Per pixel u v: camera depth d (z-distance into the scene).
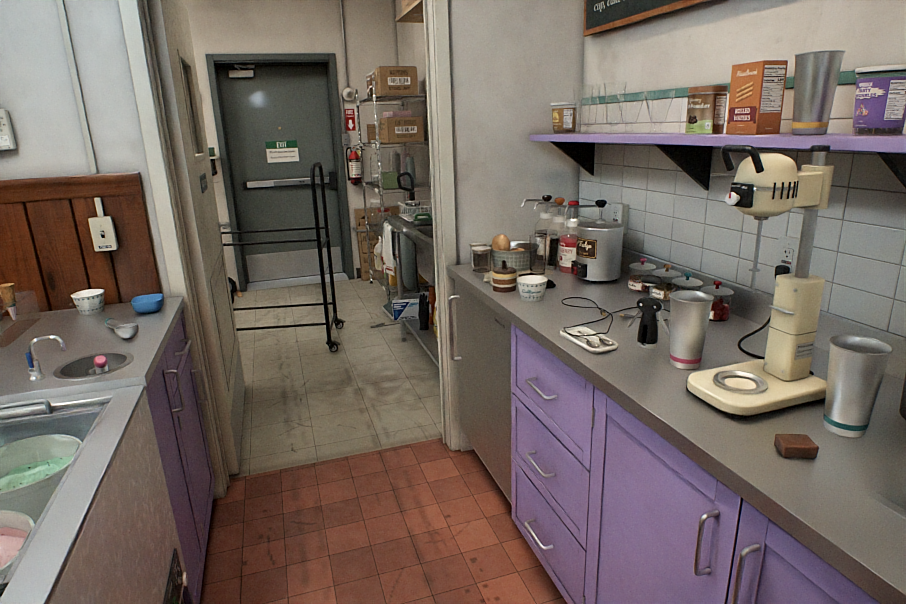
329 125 5.603
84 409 1.315
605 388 1.299
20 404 1.270
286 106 5.435
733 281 1.715
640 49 2.003
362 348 3.970
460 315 2.390
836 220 1.369
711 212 1.767
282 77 5.354
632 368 1.346
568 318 1.707
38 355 1.562
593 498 1.442
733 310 1.685
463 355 2.420
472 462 2.575
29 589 0.762
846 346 1.045
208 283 2.340
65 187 1.888
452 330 2.407
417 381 3.422
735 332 1.545
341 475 2.512
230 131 5.344
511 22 2.224
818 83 1.190
